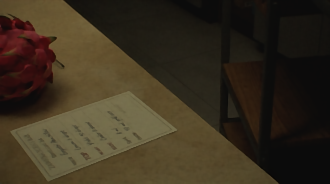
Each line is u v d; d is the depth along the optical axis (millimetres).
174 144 567
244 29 2995
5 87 614
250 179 515
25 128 601
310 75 1608
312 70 1634
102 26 3182
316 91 1527
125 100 647
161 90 666
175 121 605
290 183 1530
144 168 534
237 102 1516
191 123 601
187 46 2914
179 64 2736
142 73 705
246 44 2911
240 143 1701
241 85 1570
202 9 3190
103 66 726
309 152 1651
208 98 2441
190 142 570
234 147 560
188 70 2678
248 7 3029
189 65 2723
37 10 907
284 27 2519
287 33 2511
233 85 1571
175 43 2951
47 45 634
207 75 2627
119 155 554
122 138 579
